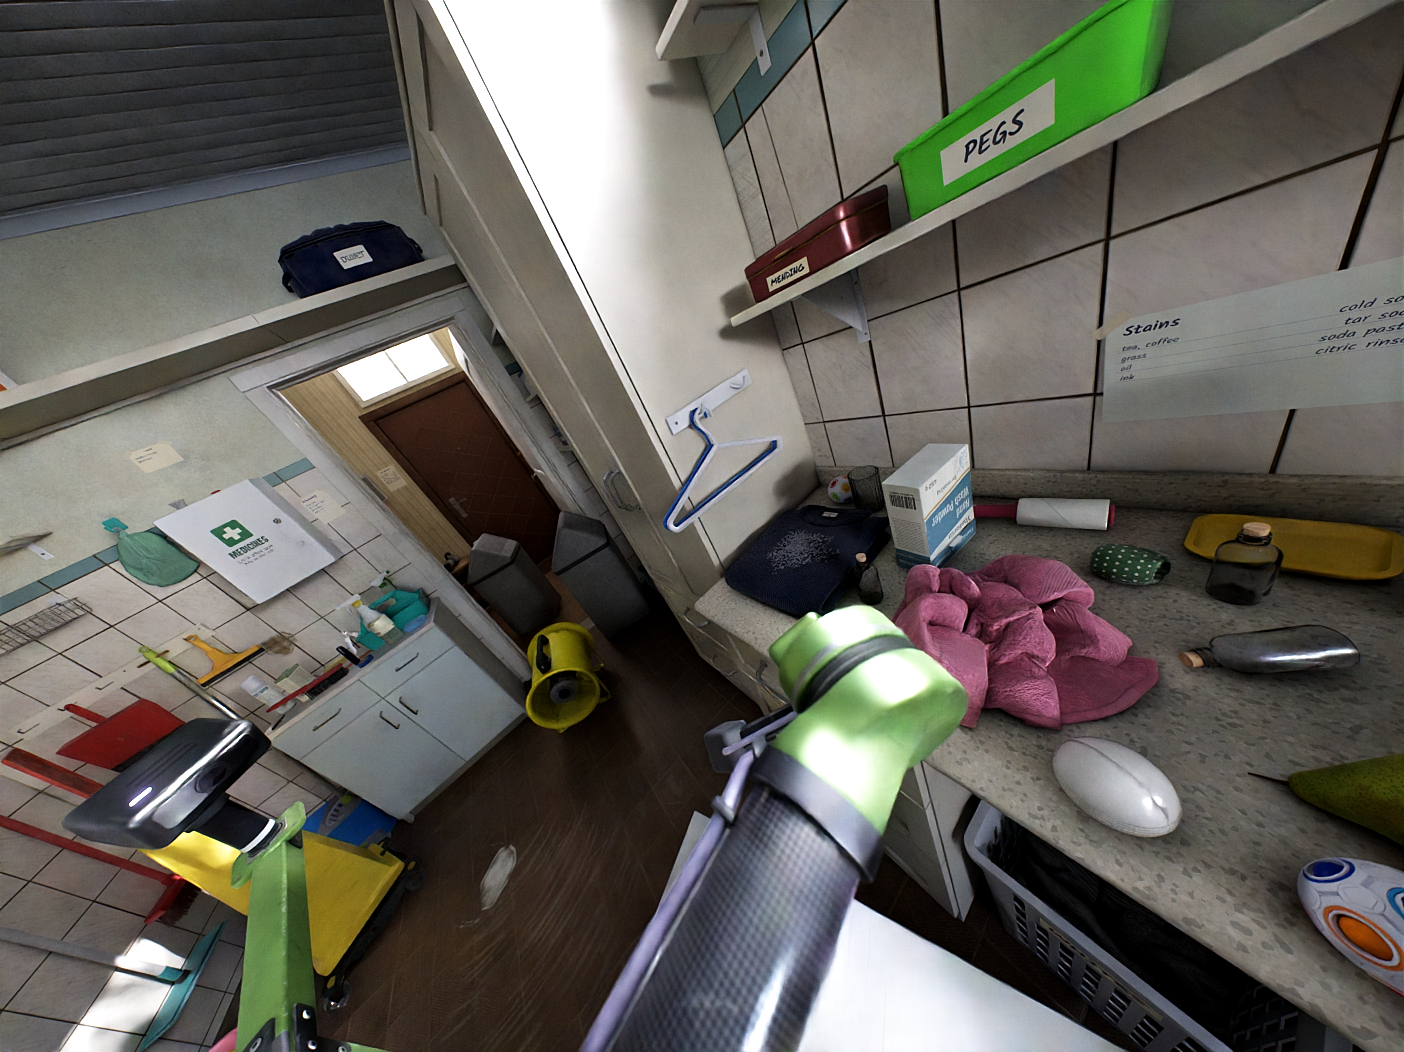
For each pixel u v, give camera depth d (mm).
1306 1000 229
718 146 702
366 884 1390
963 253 539
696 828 623
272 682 1698
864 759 120
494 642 2205
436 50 518
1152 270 425
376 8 1144
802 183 643
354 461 3142
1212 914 262
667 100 635
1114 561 463
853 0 477
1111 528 538
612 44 574
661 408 721
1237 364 418
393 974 1266
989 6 405
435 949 1272
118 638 1434
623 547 2606
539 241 598
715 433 805
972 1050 356
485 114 506
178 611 1508
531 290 755
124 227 1302
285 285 1432
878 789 117
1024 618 433
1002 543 601
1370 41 289
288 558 1570
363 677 1588
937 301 596
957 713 136
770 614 703
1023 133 342
